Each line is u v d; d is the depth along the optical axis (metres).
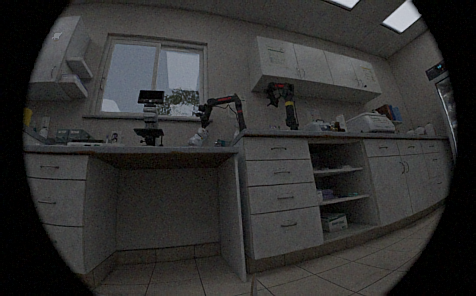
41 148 0.838
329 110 2.400
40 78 1.197
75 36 1.445
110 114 1.647
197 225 1.505
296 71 1.986
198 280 1.021
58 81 1.280
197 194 1.583
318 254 1.236
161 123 1.713
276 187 1.193
